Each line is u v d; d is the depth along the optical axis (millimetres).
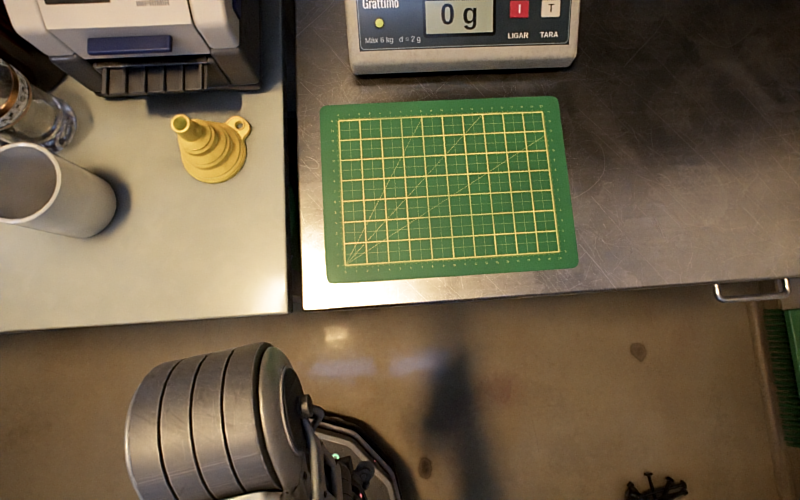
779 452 1374
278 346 1364
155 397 253
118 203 507
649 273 523
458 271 510
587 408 1377
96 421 1308
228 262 503
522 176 530
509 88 549
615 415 1378
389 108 535
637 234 529
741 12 581
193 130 444
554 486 1338
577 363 1396
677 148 548
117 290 493
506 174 530
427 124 534
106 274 495
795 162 552
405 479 1323
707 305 1442
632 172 540
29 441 1292
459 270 510
